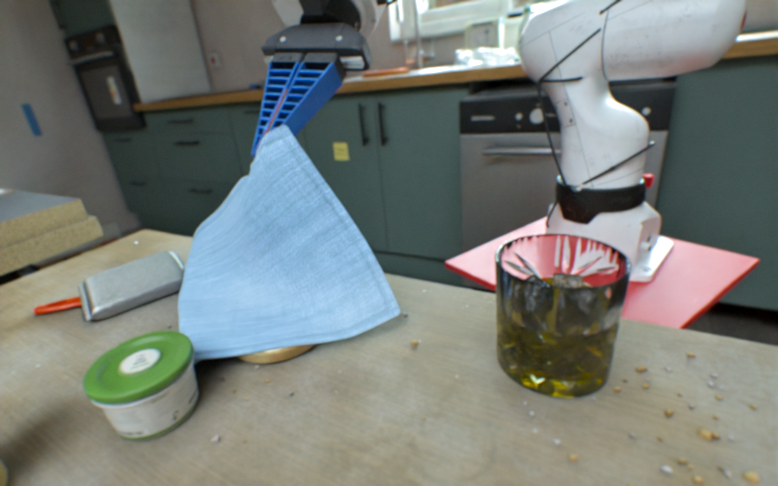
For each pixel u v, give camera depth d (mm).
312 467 259
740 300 1252
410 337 370
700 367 299
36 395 355
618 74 529
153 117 2472
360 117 1658
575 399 285
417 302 423
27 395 356
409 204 1748
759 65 1033
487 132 1339
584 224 601
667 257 654
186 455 278
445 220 1686
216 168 2344
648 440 250
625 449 246
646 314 527
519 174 1341
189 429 299
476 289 1718
